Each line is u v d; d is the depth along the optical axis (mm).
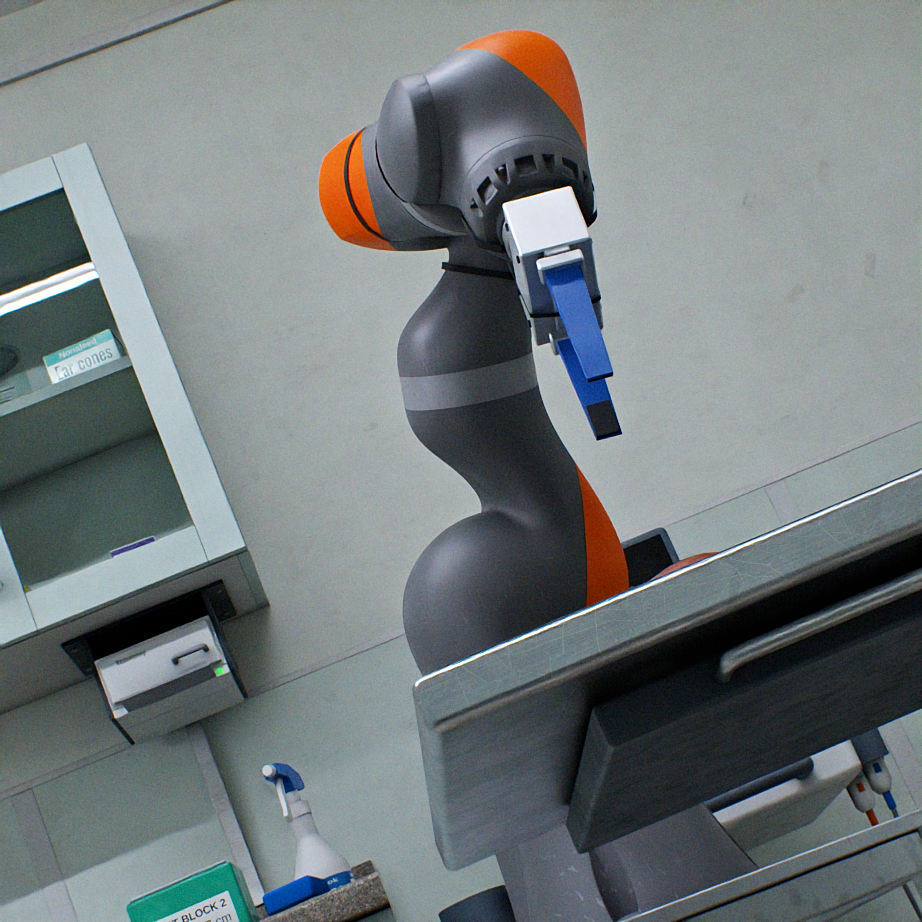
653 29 3535
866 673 1432
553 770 1503
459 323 2081
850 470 3294
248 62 3523
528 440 2108
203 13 3552
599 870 2004
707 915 1881
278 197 3447
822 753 2612
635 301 3385
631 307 3382
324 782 3152
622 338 3366
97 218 3086
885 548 1253
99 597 2911
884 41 3525
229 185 3454
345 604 3236
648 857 1993
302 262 3411
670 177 3452
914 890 3096
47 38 3540
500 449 2100
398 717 3181
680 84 3503
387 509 3282
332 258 3413
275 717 3183
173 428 2986
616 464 3302
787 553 1245
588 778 1448
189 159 3469
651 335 3367
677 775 1515
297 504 3286
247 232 3428
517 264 1590
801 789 2600
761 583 1240
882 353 3354
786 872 1941
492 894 2663
